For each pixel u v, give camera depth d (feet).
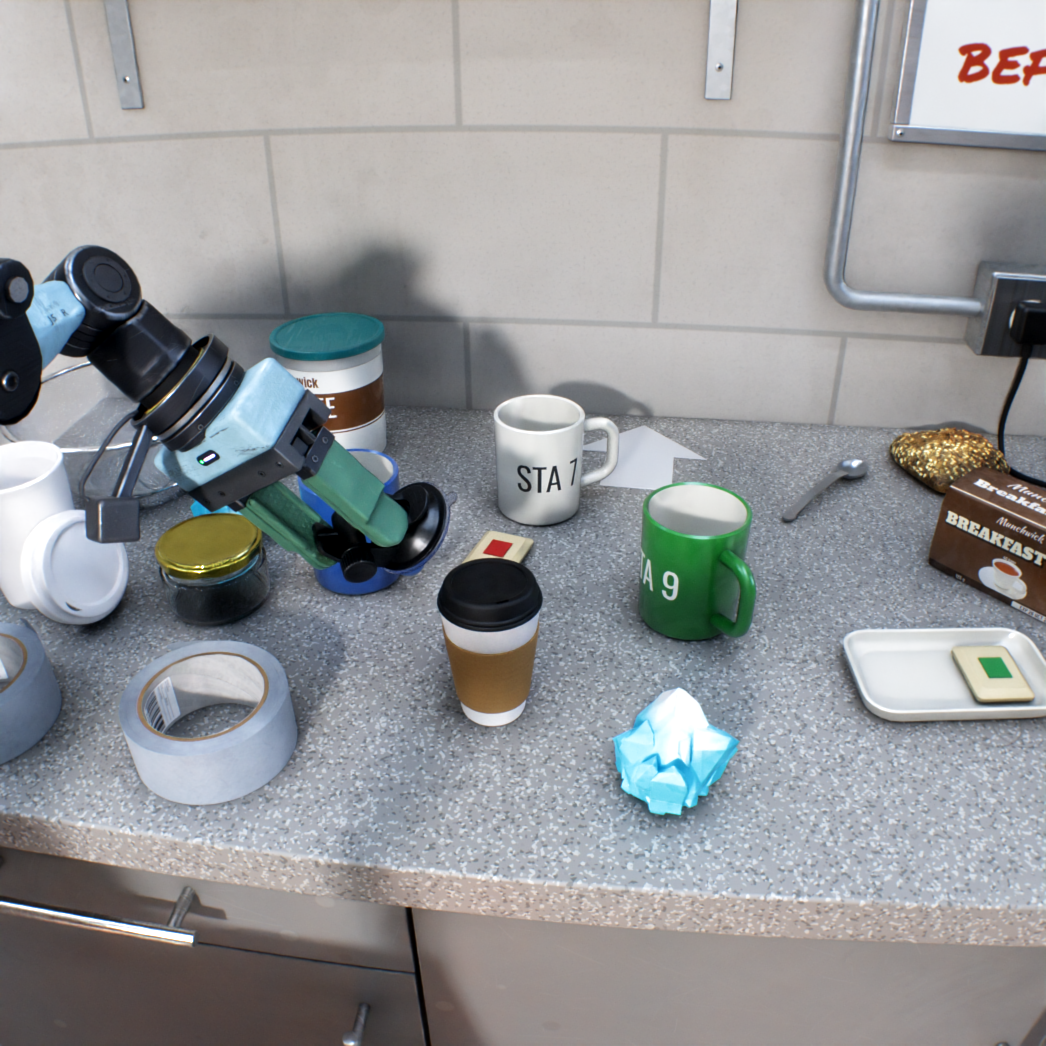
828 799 1.806
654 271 3.086
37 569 2.179
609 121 2.848
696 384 3.279
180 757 1.745
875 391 3.201
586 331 3.230
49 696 2.001
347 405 2.931
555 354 3.289
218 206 3.149
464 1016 2.203
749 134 2.811
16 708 1.891
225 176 3.089
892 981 1.927
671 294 3.120
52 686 2.025
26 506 2.224
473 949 2.031
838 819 1.760
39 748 1.950
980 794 1.792
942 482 2.801
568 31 2.720
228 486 1.750
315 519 1.954
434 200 3.053
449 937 2.017
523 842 1.741
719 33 2.649
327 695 2.108
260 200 3.121
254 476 1.700
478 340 3.298
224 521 2.415
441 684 2.138
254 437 1.604
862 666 2.133
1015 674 2.031
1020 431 3.199
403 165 3.002
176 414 1.589
